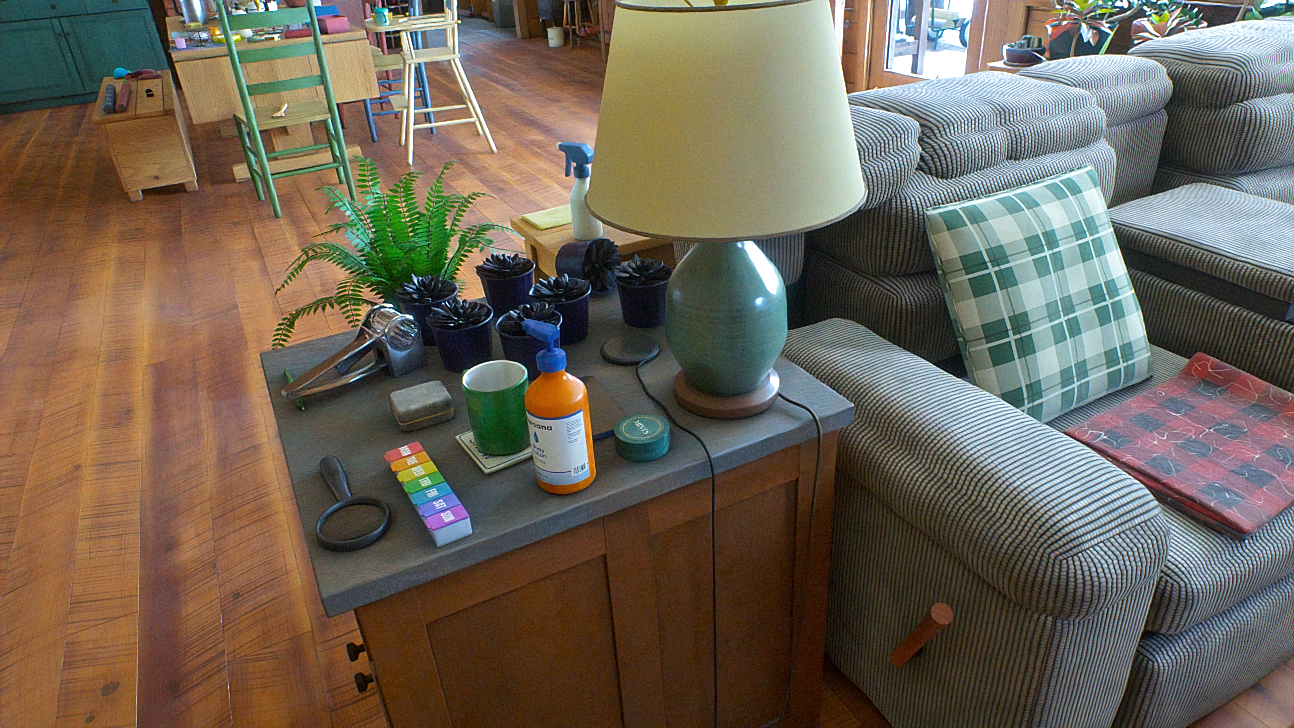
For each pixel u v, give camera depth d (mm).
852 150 960
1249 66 1871
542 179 4609
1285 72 1896
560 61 7834
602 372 1260
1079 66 1891
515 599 1033
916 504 1189
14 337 3203
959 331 1440
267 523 2144
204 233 4134
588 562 1064
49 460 2452
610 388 1218
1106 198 1697
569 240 1804
